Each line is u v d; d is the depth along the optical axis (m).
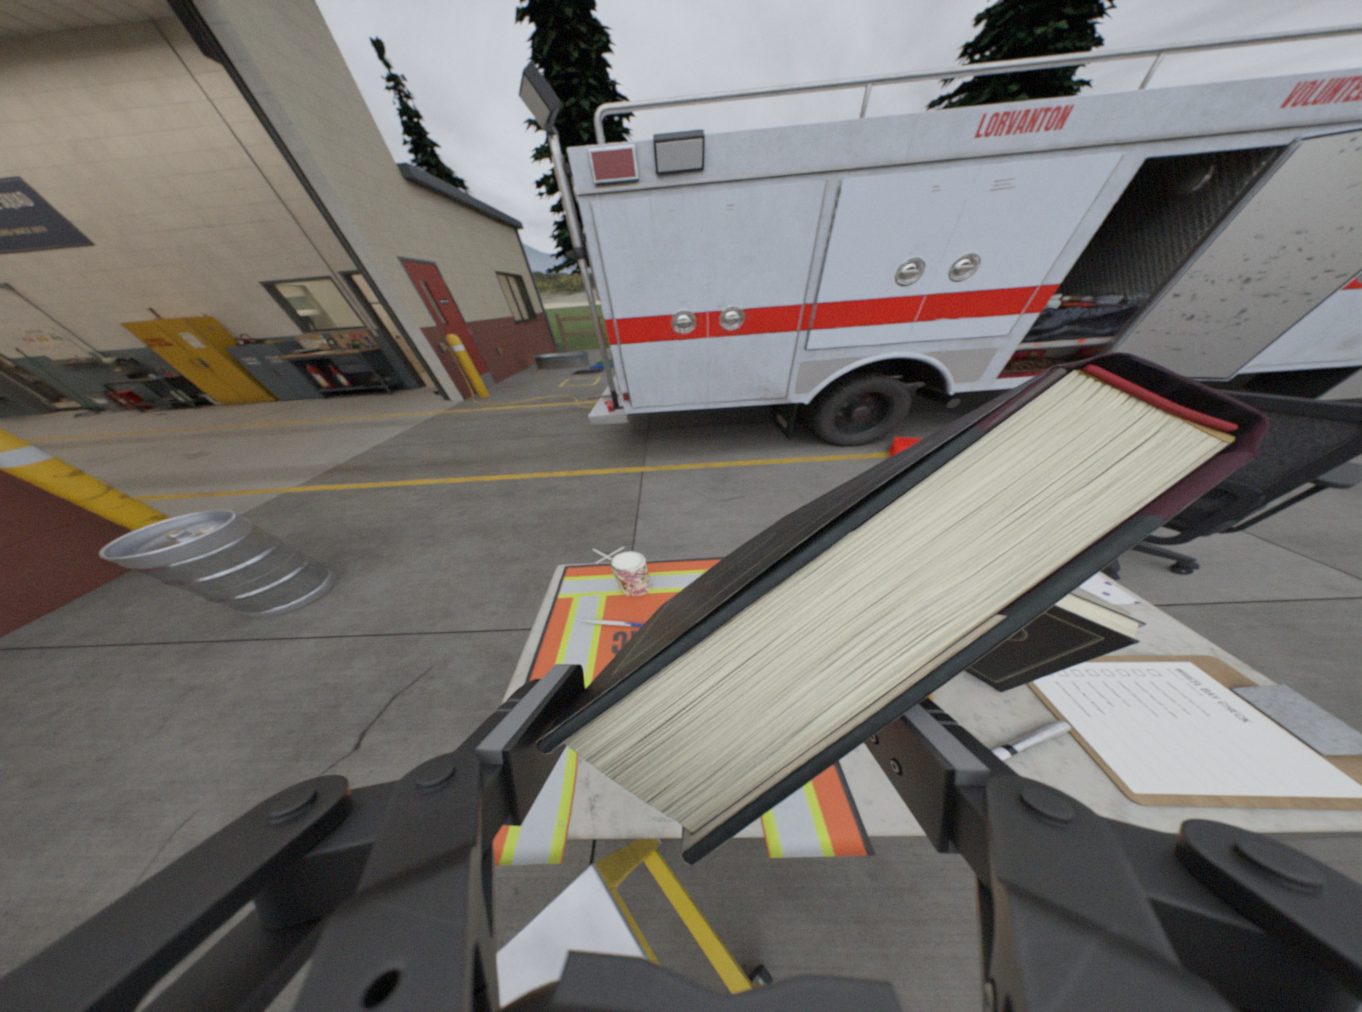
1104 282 2.197
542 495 2.531
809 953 0.715
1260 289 1.791
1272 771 0.415
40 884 0.890
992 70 1.391
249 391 6.304
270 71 3.081
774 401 2.476
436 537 2.151
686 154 1.492
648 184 1.587
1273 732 0.448
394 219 4.373
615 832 0.412
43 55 3.713
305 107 3.366
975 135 1.490
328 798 0.051
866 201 1.642
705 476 2.612
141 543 1.433
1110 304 2.115
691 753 0.069
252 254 5.073
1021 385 0.079
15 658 1.546
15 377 7.858
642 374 2.296
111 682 1.402
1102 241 2.189
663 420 3.867
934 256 1.813
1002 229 1.729
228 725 1.215
